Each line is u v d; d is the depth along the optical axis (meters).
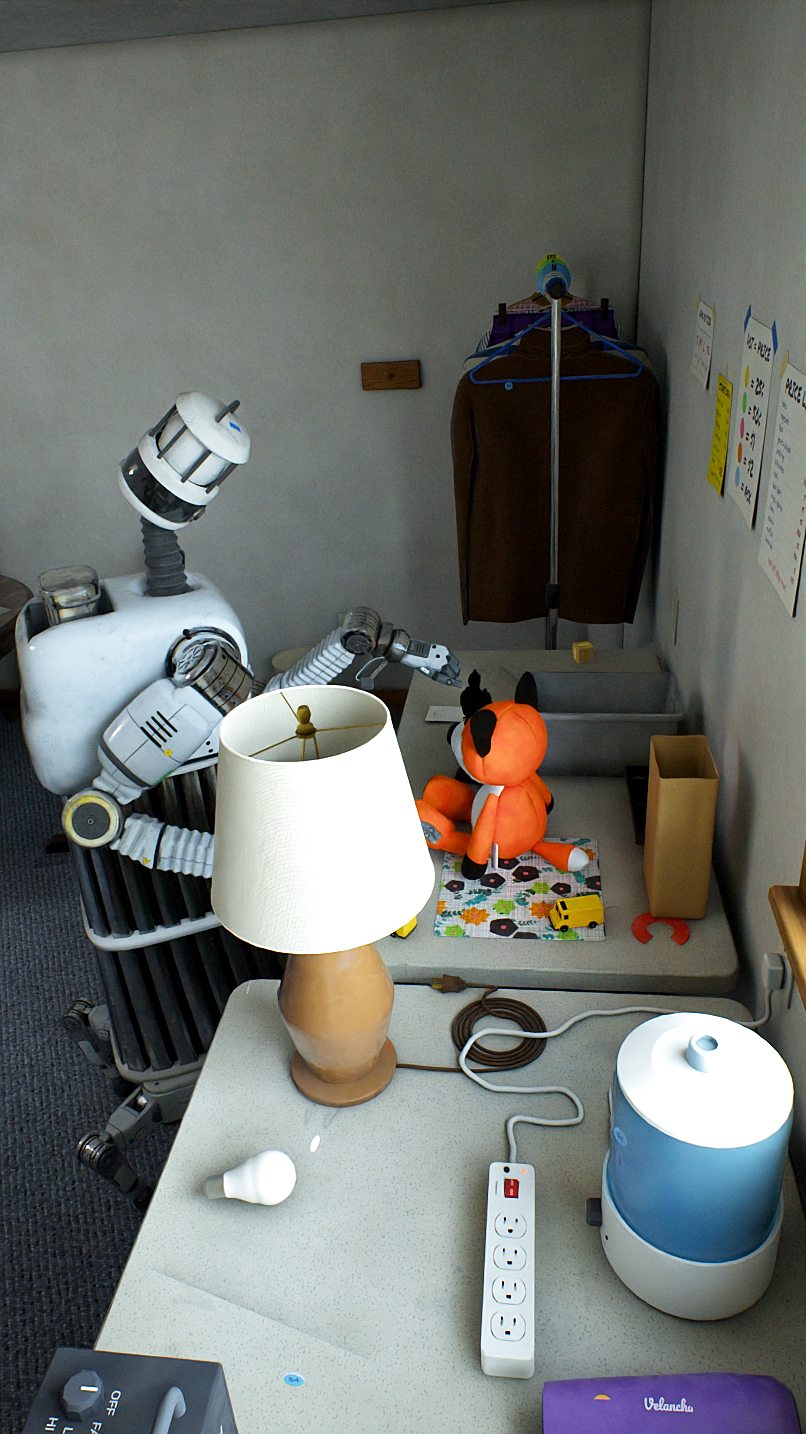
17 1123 2.242
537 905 1.637
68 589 1.567
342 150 3.135
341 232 3.243
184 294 3.394
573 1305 1.043
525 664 2.496
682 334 2.242
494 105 3.028
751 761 1.513
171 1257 1.121
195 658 1.508
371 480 3.605
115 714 1.585
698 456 2.016
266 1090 1.327
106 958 1.834
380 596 3.806
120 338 3.488
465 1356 1.004
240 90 3.096
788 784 1.291
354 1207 1.162
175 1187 1.202
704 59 1.954
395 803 1.104
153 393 3.562
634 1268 1.026
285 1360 1.011
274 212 3.242
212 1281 1.092
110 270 3.389
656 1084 0.958
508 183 3.118
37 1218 2.022
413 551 3.707
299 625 3.905
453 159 3.108
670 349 2.443
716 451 1.802
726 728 1.713
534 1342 1.012
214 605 1.618
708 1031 1.009
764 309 1.433
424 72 3.012
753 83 1.510
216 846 1.143
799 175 1.243
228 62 3.066
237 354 3.462
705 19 1.943
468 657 2.558
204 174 3.217
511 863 1.745
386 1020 1.269
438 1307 1.050
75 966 2.710
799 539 1.233
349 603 3.835
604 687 2.079
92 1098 2.293
